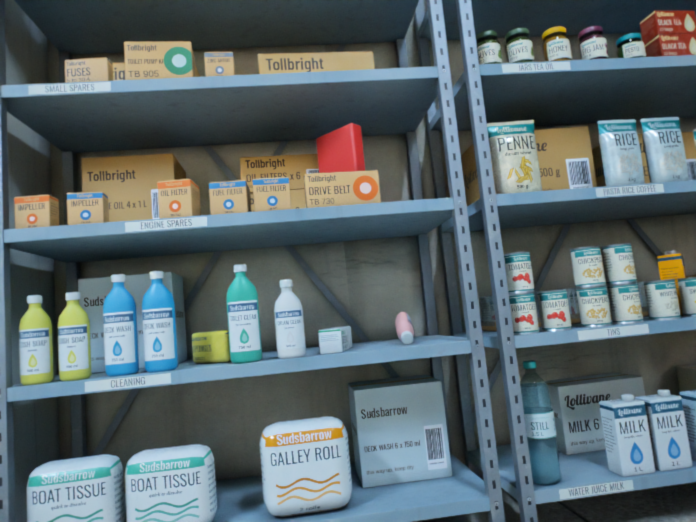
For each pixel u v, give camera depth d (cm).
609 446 138.9
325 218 133.6
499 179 142.4
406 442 146.9
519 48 146.1
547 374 180.9
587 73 148.0
